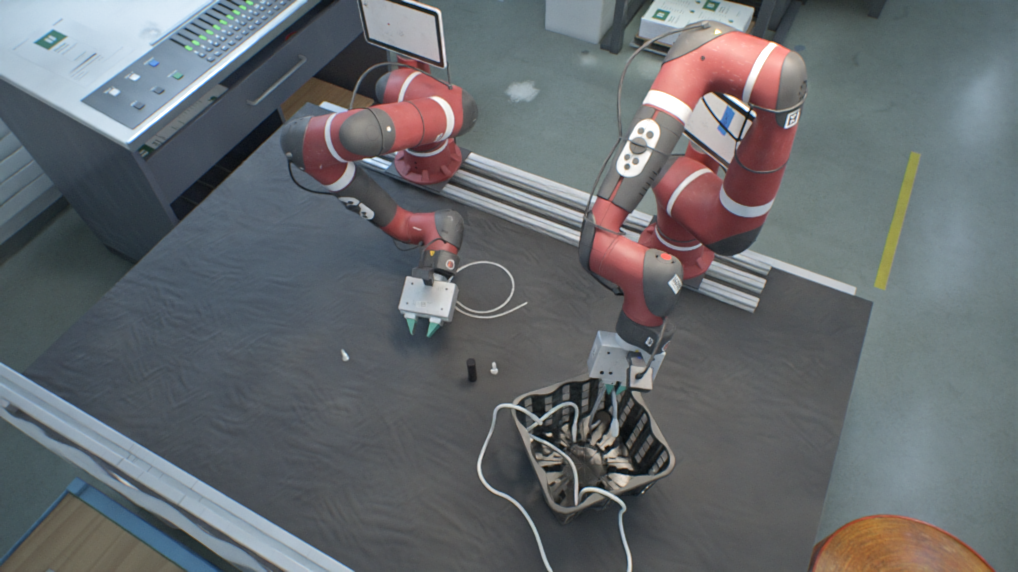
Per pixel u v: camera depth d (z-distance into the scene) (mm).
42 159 2408
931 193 2992
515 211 1952
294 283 1854
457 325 1762
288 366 1701
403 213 1743
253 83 2375
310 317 1787
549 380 1661
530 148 3221
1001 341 2541
